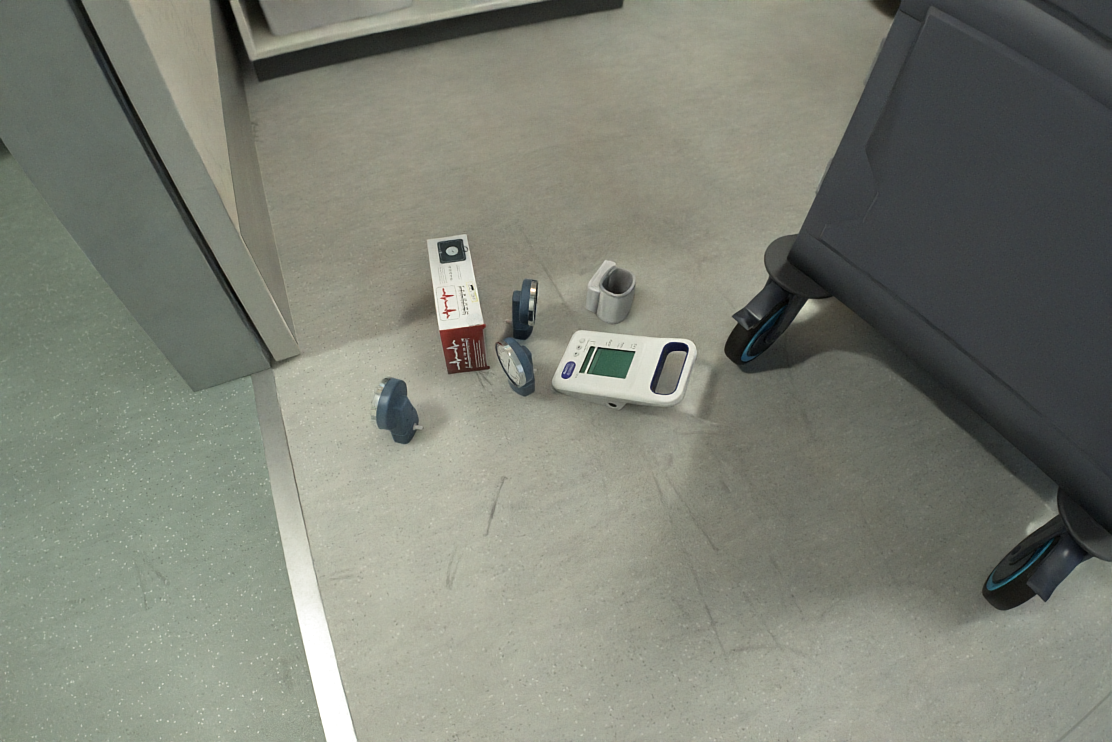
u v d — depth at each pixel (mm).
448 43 1577
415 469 899
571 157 1312
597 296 1022
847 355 1029
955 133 589
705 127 1384
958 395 751
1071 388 611
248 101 1426
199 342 889
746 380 997
